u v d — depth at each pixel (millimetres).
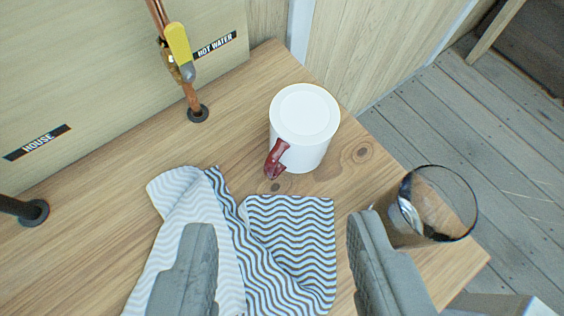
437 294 383
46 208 398
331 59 778
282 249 394
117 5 299
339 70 868
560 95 1436
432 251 402
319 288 377
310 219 410
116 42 328
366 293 110
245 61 504
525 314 405
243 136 453
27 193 408
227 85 485
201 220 383
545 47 1374
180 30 283
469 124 1407
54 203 405
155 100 434
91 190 413
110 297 367
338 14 633
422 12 943
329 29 656
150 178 423
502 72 1527
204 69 451
